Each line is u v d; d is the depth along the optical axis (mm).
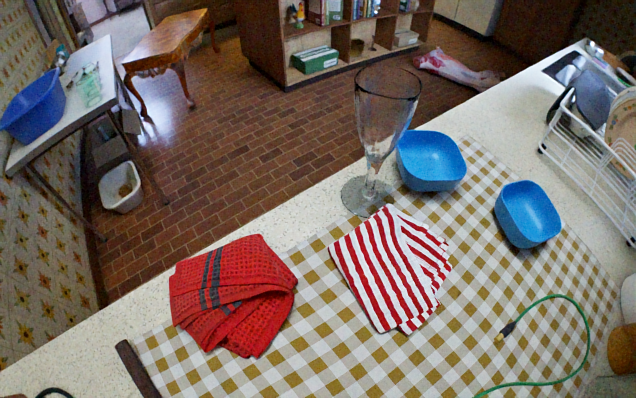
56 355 236
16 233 656
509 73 2477
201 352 264
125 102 2156
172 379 243
